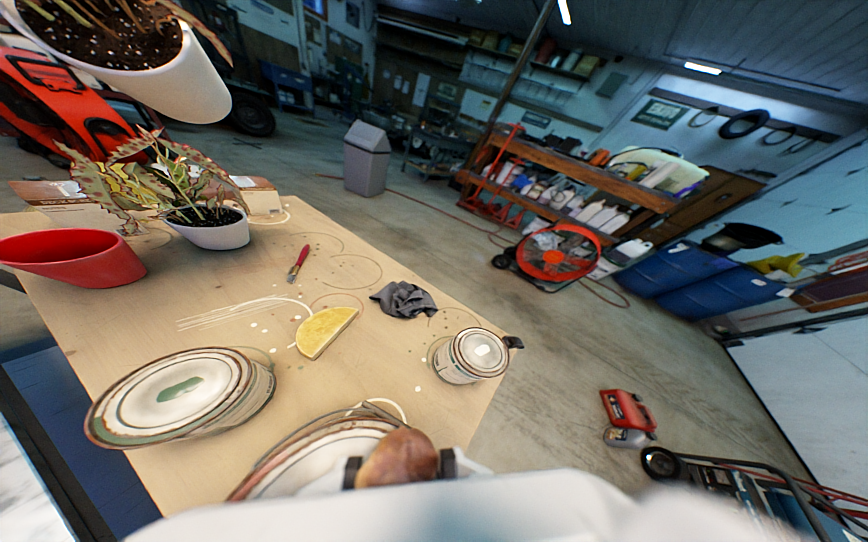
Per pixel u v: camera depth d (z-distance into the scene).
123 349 0.291
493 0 4.419
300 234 0.595
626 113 4.927
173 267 0.405
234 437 0.259
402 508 0.083
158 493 0.214
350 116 6.491
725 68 3.700
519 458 0.889
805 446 1.370
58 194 0.342
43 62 0.961
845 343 1.617
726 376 1.843
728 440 1.302
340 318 0.401
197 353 0.226
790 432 1.460
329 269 0.525
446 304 0.555
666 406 1.363
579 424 1.088
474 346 0.346
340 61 6.725
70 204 0.348
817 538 0.639
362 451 0.164
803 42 2.770
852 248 2.116
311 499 0.088
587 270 1.739
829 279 2.115
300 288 0.456
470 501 0.087
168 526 0.076
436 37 5.810
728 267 2.056
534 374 1.245
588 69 4.672
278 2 3.727
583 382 1.310
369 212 2.196
